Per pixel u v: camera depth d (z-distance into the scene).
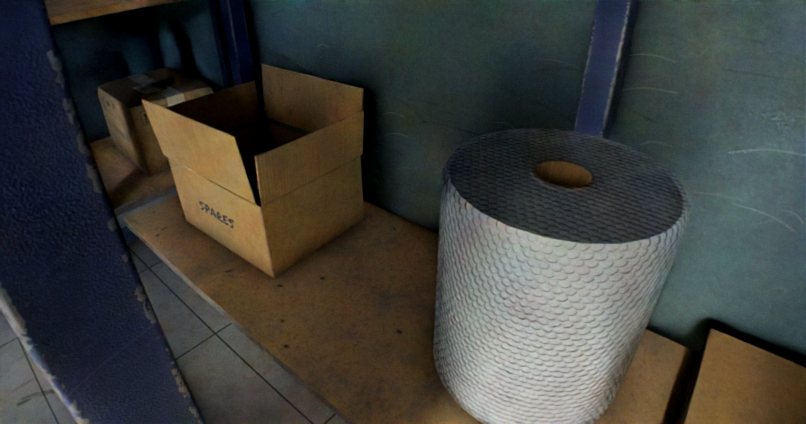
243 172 0.661
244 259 0.826
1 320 0.935
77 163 0.116
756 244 0.547
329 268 0.802
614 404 0.560
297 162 0.720
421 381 0.600
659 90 0.556
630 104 0.588
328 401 0.576
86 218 0.123
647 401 0.561
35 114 0.104
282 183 0.712
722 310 0.611
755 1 0.446
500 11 0.654
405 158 0.913
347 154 0.817
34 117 0.104
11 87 0.098
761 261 0.550
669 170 0.588
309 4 0.910
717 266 0.593
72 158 0.115
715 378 0.513
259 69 1.124
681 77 0.532
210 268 0.803
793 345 0.557
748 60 0.475
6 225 0.106
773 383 0.498
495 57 0.691
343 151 0.804
